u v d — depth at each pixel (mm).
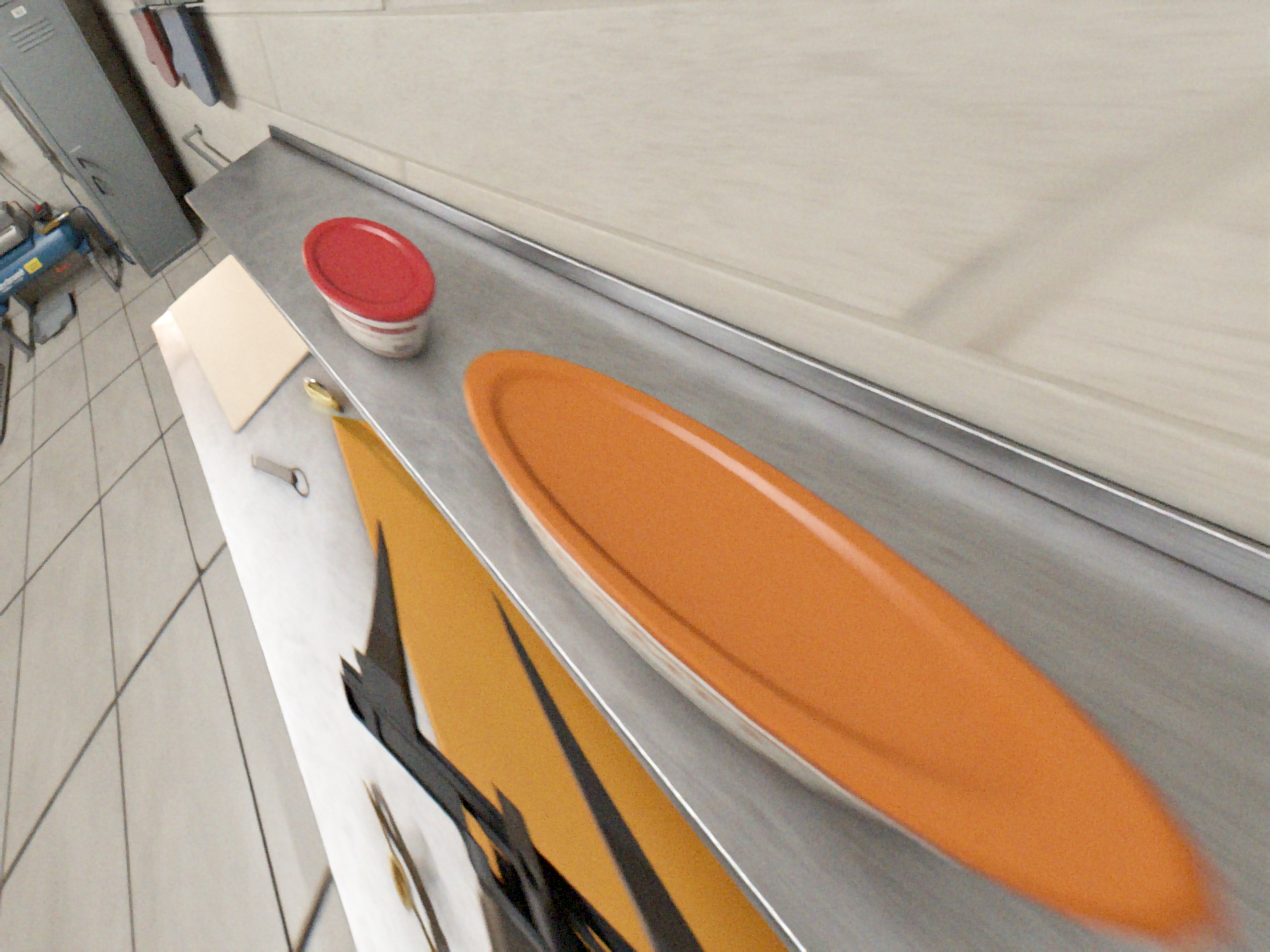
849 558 195
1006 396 247
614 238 313
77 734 1053
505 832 285
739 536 200
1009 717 175
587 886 391
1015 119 196
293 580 514
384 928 409
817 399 287
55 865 982
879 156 217
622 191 289
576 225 327
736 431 281
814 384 285
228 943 865
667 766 227
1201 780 221
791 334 281
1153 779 221
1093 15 178
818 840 217
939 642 184
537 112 296
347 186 527
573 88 271
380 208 476
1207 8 171
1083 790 169
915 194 219
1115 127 188
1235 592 243
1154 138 187
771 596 191
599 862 393
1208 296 201
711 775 225
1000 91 193
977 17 187
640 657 241
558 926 263
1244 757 223
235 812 914
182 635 1057
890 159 216
